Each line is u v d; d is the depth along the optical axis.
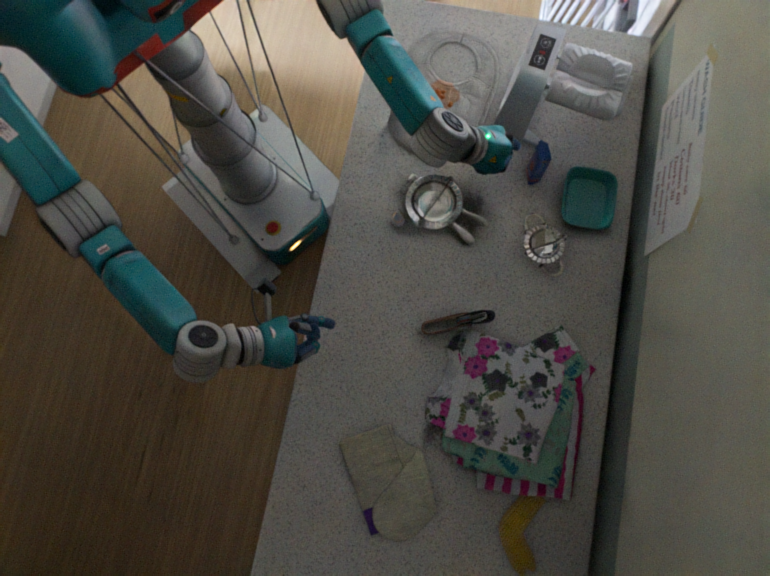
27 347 2.090
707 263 0.884
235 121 1.547
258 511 1.972
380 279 1.204
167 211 2.187
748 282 0.761
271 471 1.997
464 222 1.227
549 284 1.199
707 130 0.971
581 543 1.098
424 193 1.239
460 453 1.116
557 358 1.162
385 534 1.098
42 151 0.920
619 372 1.171
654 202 1.148
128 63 1.083
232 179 1.761
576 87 1.101
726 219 0.850
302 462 1.132
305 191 1.942
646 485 0.952
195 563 1.940
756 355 0.713
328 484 1.124
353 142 1.265
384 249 1.216
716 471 0.753
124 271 0.933
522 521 1.099
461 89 1.284
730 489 0.715
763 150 0.784
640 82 1.288
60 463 2.009
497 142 1.028
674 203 1.047
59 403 2.050
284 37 2.330
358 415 1.149
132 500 1.982
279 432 2.023
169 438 2.022
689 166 1.012
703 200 0.937
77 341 2.093
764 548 0.632
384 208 1.234
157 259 2.150
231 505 1.976
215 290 2.125
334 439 1.140
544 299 1.192
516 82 1.102
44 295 2.128
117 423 2.033
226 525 1.963
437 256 1.212
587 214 1.223
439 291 1.198
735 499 0.701
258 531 1.959
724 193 0.871
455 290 1.198
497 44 1.309
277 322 0.964
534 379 1.128
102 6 1.020
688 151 1.028
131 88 2.291
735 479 0.708
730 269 0.812
